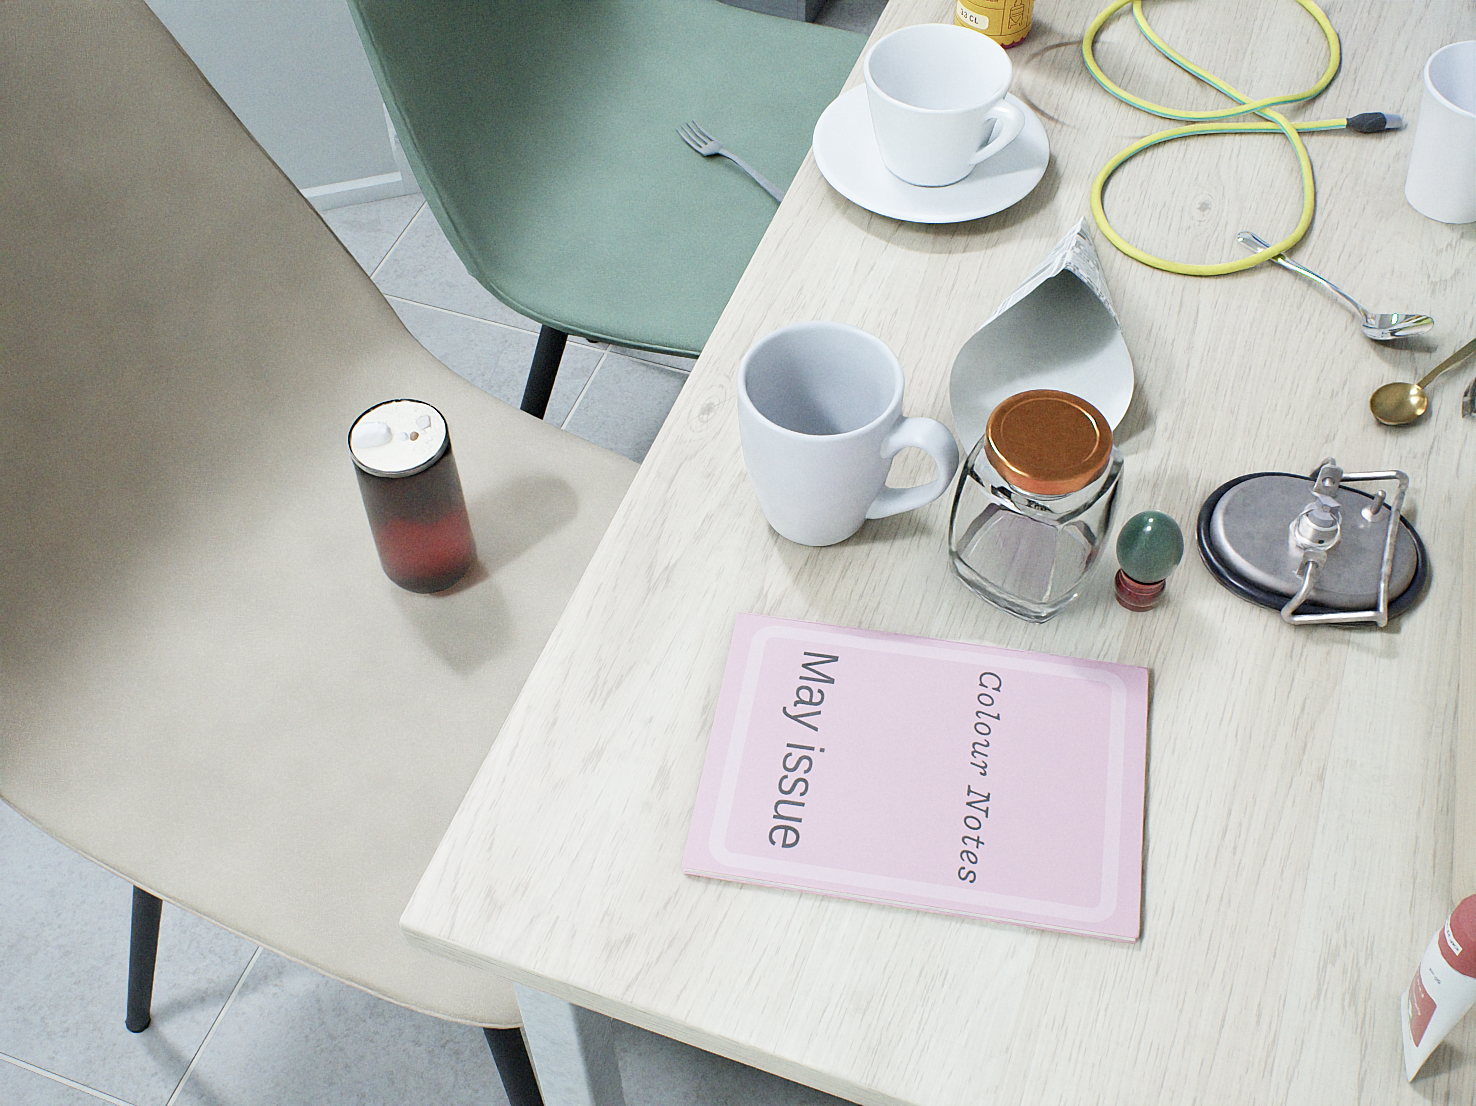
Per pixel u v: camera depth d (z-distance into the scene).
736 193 1.529
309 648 1.226
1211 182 1.098
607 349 2.068
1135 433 0.964
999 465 0.819
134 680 1.187
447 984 1.058
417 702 1.193
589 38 1.613
